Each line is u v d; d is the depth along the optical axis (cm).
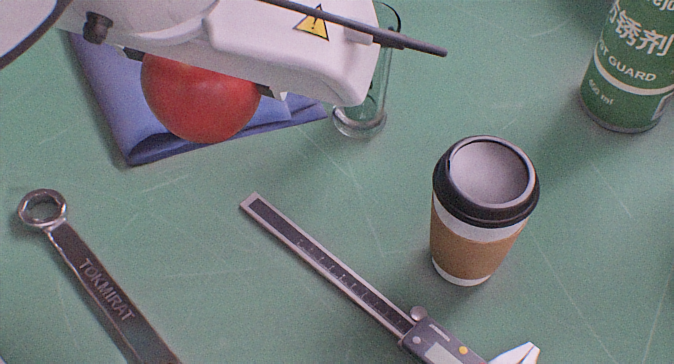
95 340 67.3
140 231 72.2
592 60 77.9
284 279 70.6
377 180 75.8
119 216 72.8
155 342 66.7
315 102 79.4
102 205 73.3
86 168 75.1
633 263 72.8
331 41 46.6
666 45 71.4
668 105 81.3
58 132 76.8
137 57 58.6
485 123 79.4
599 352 68.7
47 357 66.5
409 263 71.8
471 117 79.6
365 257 71.9
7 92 78.7
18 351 66.7
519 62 83.1
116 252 71.2
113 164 75.4
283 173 75.7
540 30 85.2
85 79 79.8
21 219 71.2
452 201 62.7
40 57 80.8
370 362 67.4
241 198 74.2
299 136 77.7
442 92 80.9
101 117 77.8
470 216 62.4
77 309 68.5
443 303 70.2
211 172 75.4
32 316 68.1
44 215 72.6
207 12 47.8
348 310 69.5
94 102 78.6
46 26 35.6
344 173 76.0
